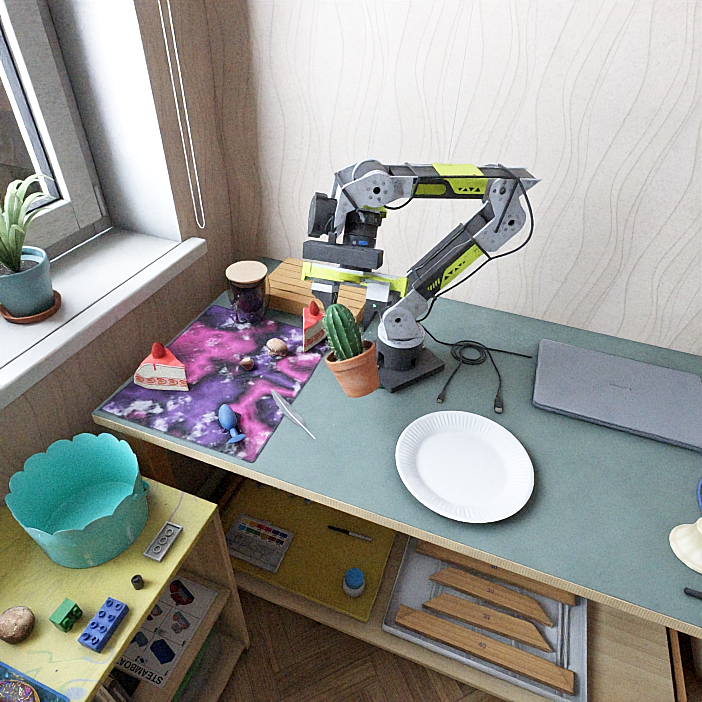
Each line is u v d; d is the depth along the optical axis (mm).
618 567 702
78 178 1065
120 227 1216
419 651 1113
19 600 739
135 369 1131
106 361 1036
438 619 1141
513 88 936
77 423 1002
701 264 1002
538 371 1002
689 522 764
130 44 923
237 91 1133
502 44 902
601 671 1096
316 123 1112
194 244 1164
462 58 937
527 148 989
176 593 1045
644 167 937
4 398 779
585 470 834
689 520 767
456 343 1088
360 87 1033
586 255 1073
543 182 1016
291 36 1022
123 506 747
